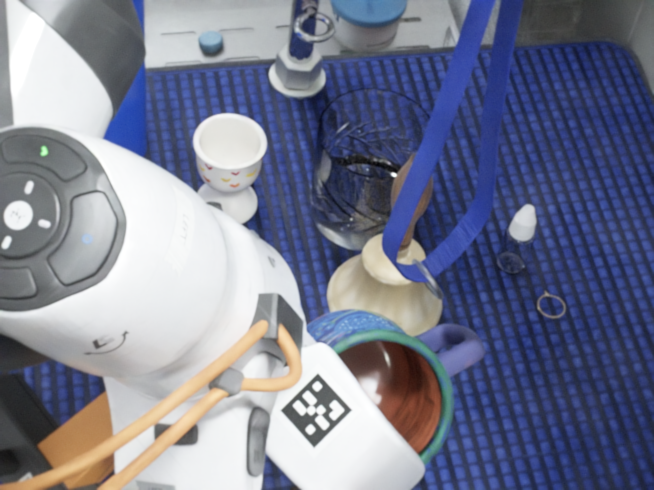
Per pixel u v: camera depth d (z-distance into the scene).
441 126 0.657
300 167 1.062
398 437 0.651
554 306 1.006
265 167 1.058
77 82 0.576
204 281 0.538
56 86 0.569
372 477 0.654
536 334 0.989
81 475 0.647
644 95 1.145
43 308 0.487
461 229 0.764
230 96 1.098
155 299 0.513
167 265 0.512
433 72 1.137
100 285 0.490
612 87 1.147
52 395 0.923
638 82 1.153
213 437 0.605
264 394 0.615
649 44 1.255
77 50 0.572
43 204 0.491
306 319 0.979
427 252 1.023
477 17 0.606
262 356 0.603
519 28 1.240
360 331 0.758
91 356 0.523
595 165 1.093
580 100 1.134
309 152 1.071
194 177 1.046
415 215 0.895
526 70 1.147
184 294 0.527
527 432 0.939
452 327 0.810
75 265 0.486
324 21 1.030
